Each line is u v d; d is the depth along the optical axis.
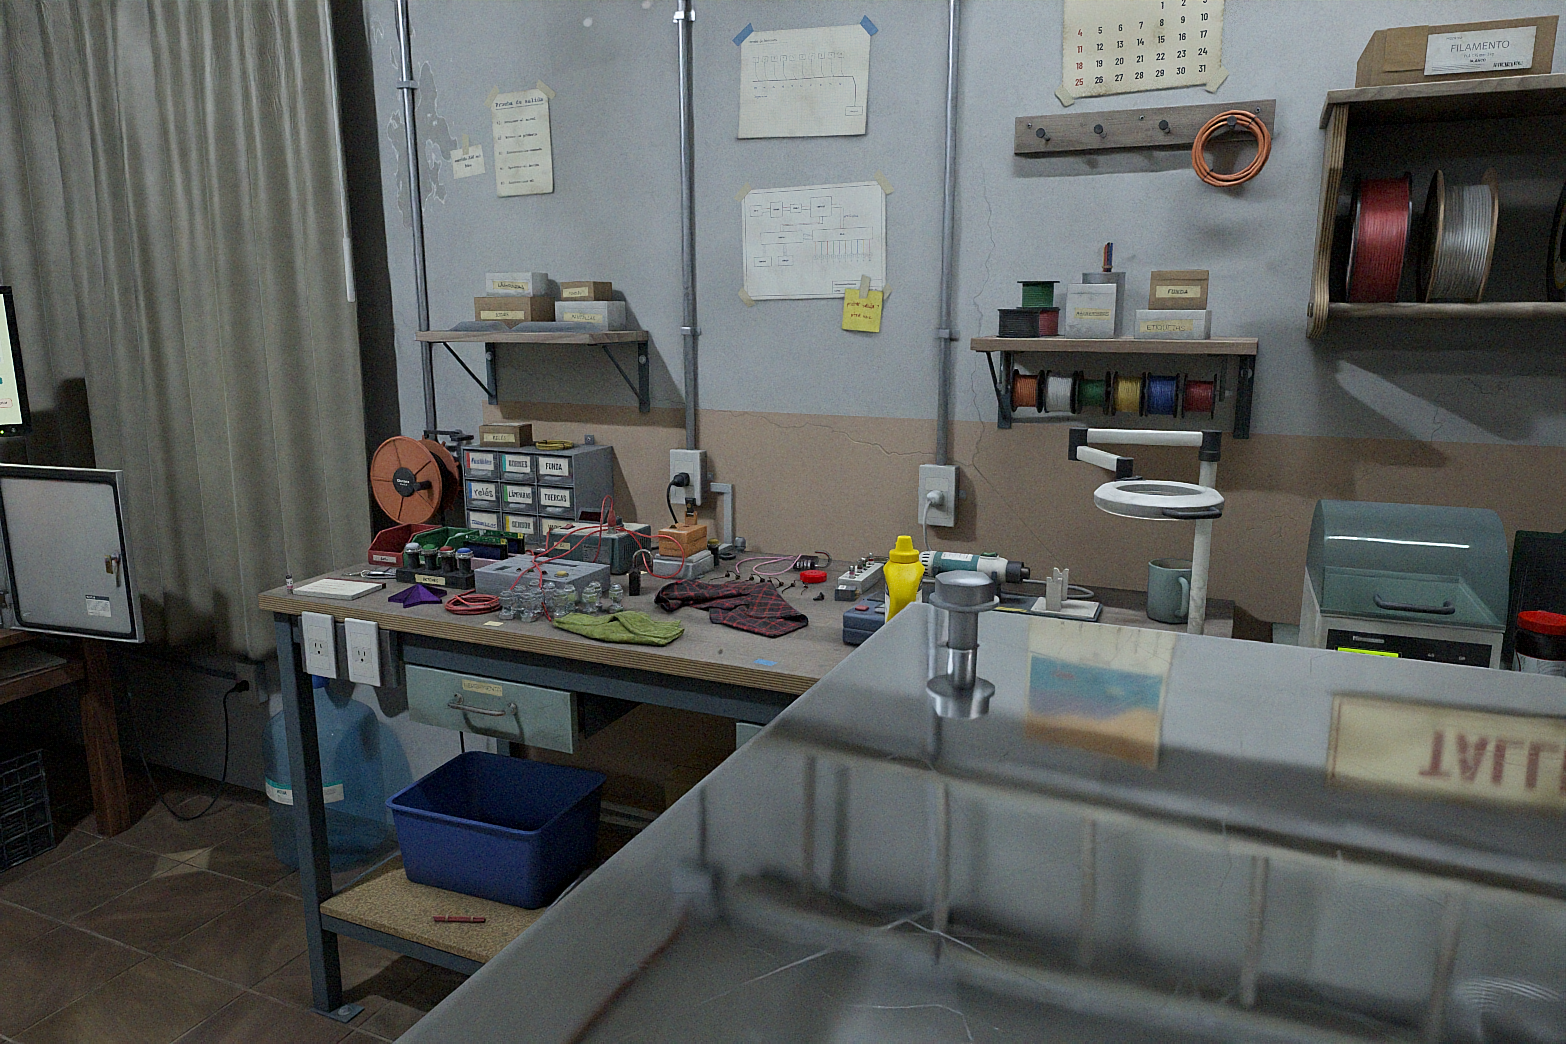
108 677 2.716
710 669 1.539
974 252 1.924
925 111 1.913
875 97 1.945
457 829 2.006
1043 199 1.859
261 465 2.656
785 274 2.079
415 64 2.343
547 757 2.562
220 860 2.646
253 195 2.451
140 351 2.693
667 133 2.128
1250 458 1.801
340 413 2.477
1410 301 1.664
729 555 2.165
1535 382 1.618
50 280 2.812
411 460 2.394
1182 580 1.670
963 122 1.890
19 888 2.523
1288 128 1.688
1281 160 1.700
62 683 2.622
